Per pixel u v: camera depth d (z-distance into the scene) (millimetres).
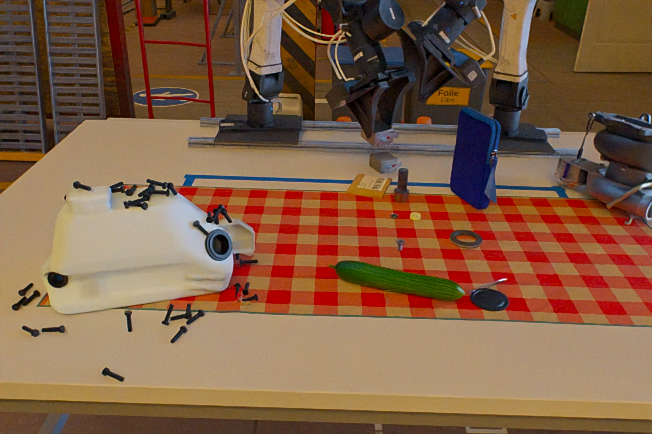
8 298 894
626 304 920
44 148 3257
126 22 6918
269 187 1260
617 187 1160
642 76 5318
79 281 852
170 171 1320
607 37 5262
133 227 829
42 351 793
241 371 769
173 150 1428
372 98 1105
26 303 878
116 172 1307
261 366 778
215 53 5670
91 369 765
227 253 899
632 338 849
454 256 1032
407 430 1686
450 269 995
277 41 1373
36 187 1231
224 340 822
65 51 3135
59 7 3075
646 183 1134
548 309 903
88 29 3106
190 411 772
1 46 3126
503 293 937
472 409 749
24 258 992
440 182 1305
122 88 3577
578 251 1057
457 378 768
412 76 1131
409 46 1152
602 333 857
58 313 865
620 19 5198
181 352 798
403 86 1139
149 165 1346
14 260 986
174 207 850
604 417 751
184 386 743
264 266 988
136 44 5921
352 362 790
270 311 881
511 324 870
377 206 1193
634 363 802
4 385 744
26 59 3146
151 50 5710
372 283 926
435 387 753
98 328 837
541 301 921
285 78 3540
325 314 878
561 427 774
